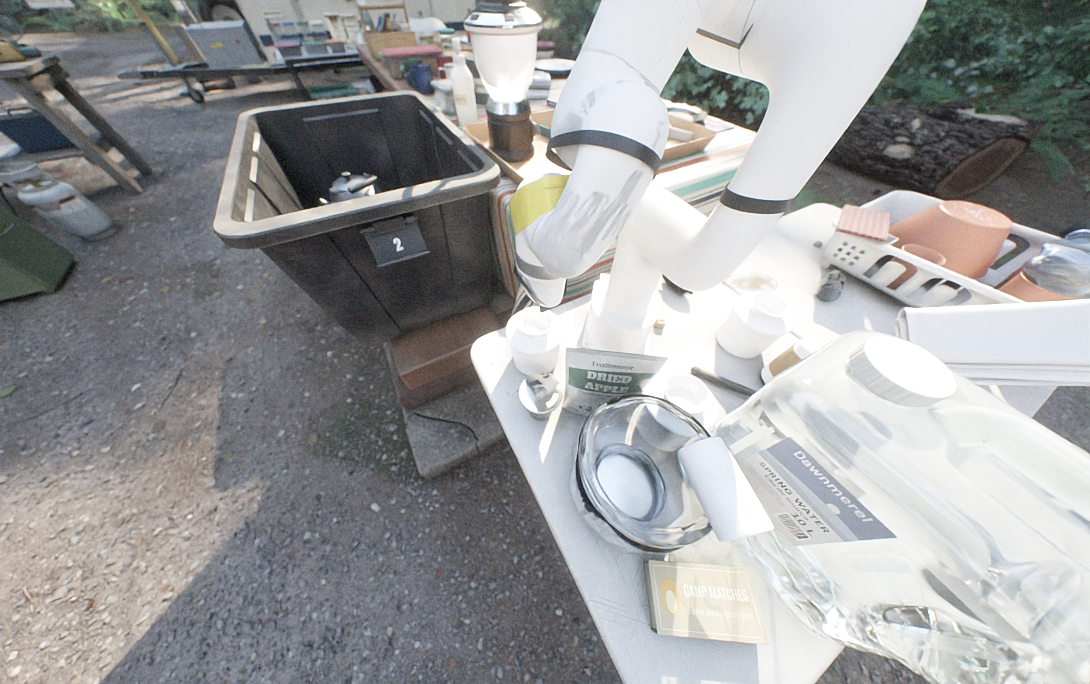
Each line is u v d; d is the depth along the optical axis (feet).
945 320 1.653
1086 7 12.045
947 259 2.046
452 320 2.810
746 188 0.846
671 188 2.354
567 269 0.982
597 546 1.249
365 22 5.435
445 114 3.439
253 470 3.776
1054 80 9.765
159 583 3.090
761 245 2.604
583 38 14.669
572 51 18.619
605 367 1.249
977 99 10.064
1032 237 2.092
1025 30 10.410
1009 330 1.548
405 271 2.210
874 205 2.394
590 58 0.779
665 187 2.331
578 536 1.270
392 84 4.374
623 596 1.150
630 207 0.889
